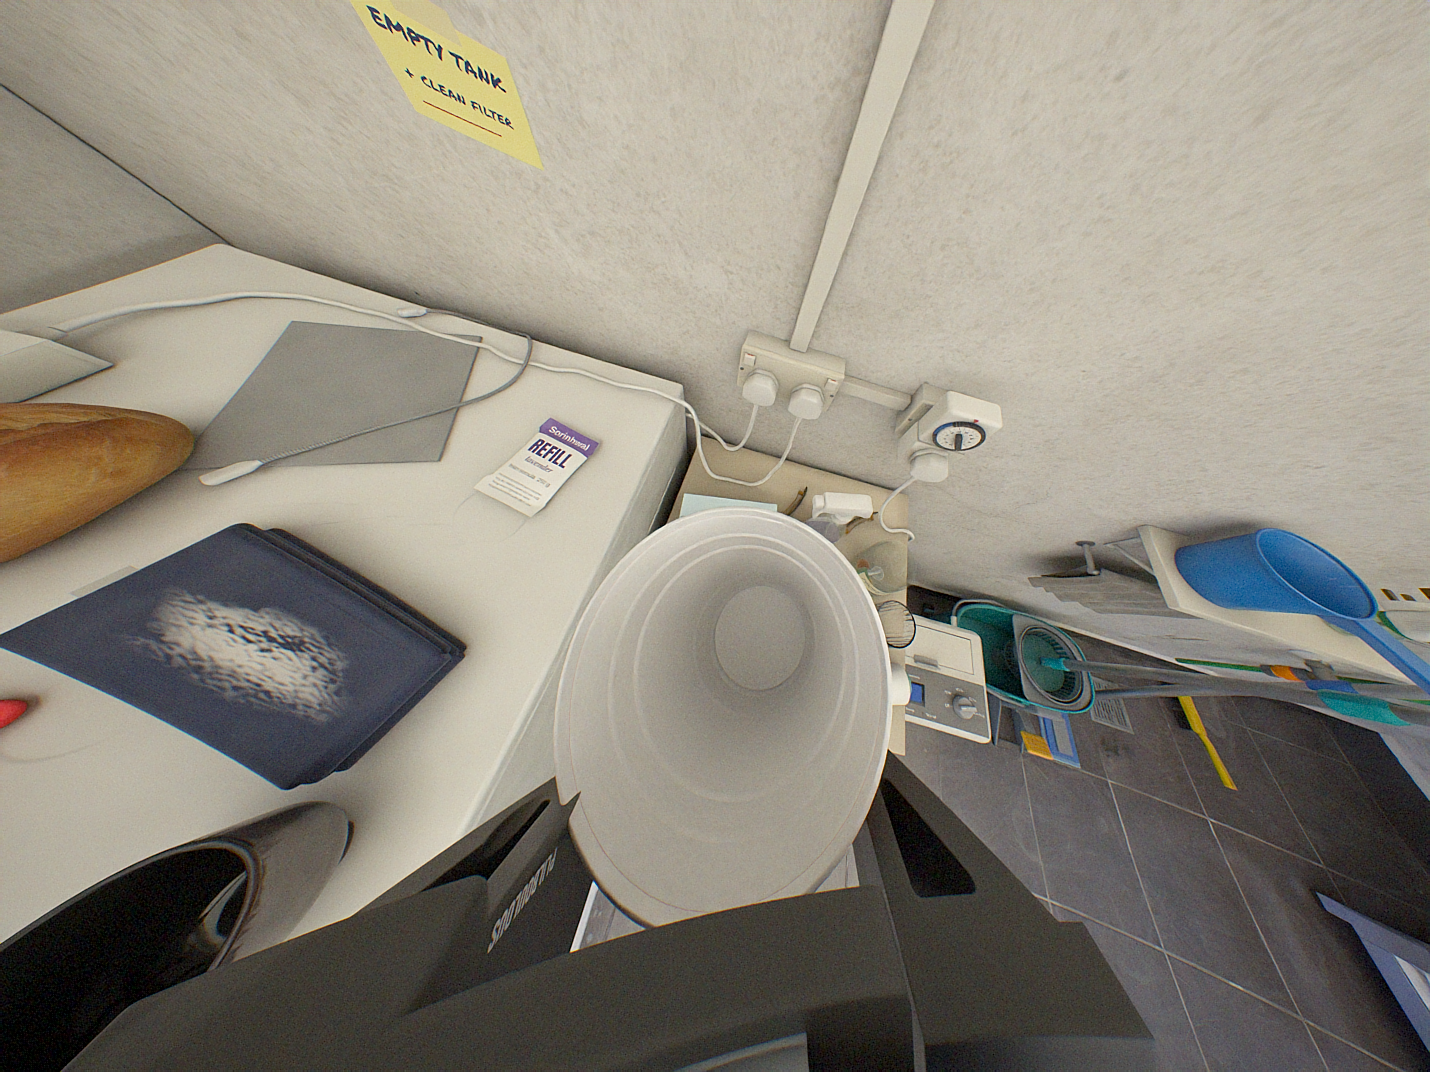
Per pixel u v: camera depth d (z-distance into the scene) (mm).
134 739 330
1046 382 474
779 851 82
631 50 295
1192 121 273
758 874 79
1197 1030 1140
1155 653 1482
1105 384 460
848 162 306
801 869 77
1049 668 1246
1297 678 1088
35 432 353
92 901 251
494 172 398
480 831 76
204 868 291
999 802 1237
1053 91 268
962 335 440
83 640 319
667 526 102
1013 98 273
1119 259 344
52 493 351
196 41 384
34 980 257
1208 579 637
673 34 282
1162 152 286
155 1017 53
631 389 556
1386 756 1518
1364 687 864
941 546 1042
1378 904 1372
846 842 75
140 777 323
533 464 460
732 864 82
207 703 309
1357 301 352
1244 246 326
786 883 76
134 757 327
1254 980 1212
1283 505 592
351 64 358
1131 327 395
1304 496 567
